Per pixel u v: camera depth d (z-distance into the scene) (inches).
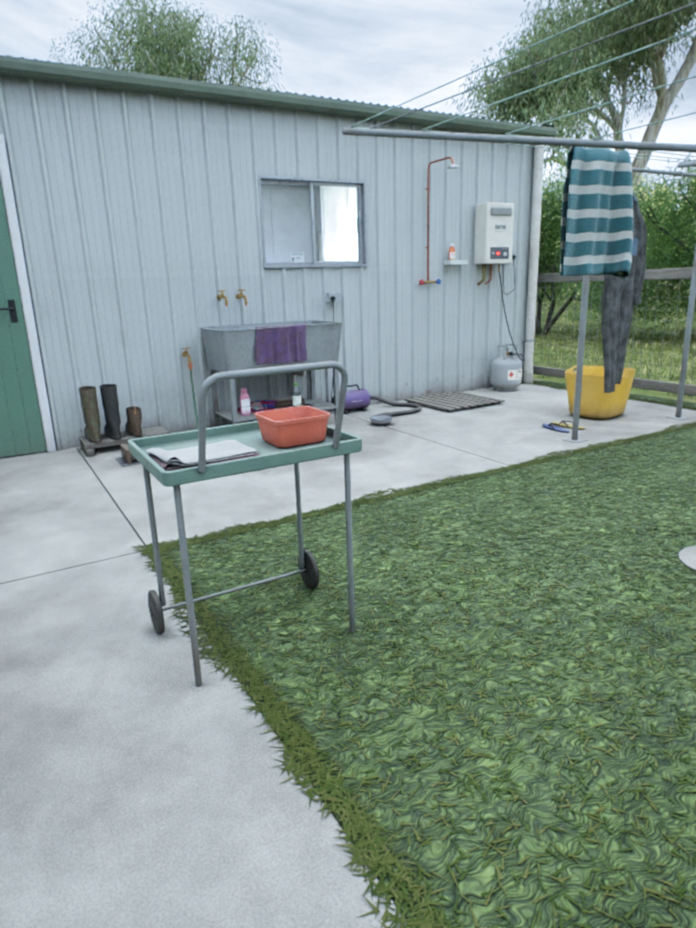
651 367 290.96
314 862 48.44
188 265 186.65
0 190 158.13
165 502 132.02
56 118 161.42
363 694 68.15
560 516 116.90
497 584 91.69
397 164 213.09
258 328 176.08
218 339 176.44
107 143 168.63
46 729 64.30
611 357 166.93
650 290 404.50
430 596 88.87
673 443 163.88
